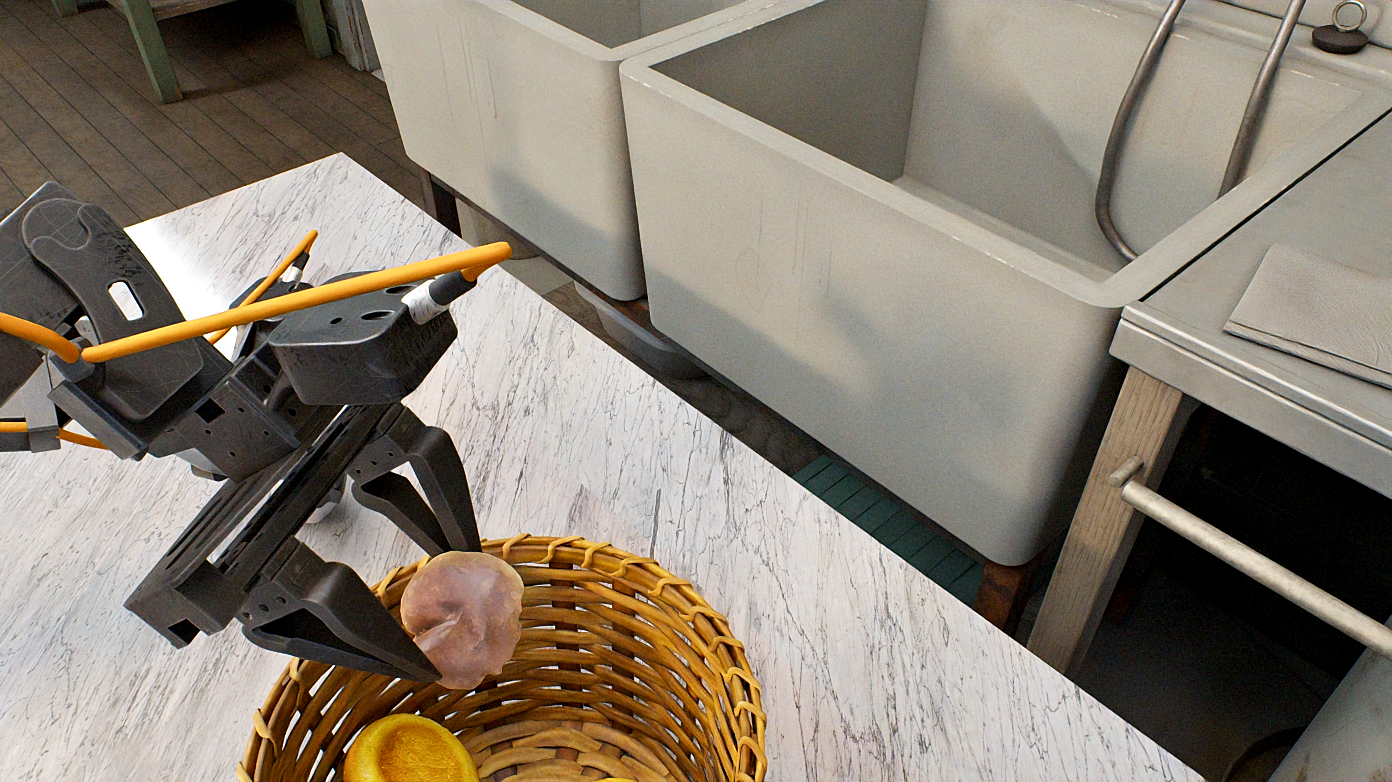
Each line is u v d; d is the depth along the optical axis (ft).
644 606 1.924
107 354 1.099
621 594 1.936
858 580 2.523
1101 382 2.733
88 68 10.166
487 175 4.727
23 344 1.047
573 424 2.943
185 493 2.738
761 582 2.518
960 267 2.787
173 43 10.635
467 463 2.824
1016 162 4.482
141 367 1.167
